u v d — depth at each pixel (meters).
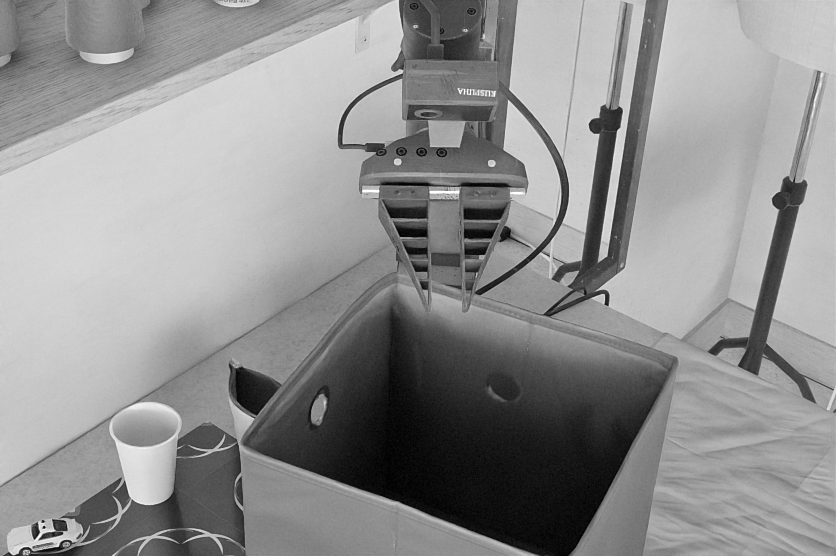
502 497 1.324
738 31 2.428
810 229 2.760
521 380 1.242
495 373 1.246
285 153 1.546
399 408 1.318
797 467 1.470
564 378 1.217
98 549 1.321
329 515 1.035
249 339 1.610
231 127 1.455
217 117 1.431
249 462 1.044
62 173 1.290
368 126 1.652
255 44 1.124
